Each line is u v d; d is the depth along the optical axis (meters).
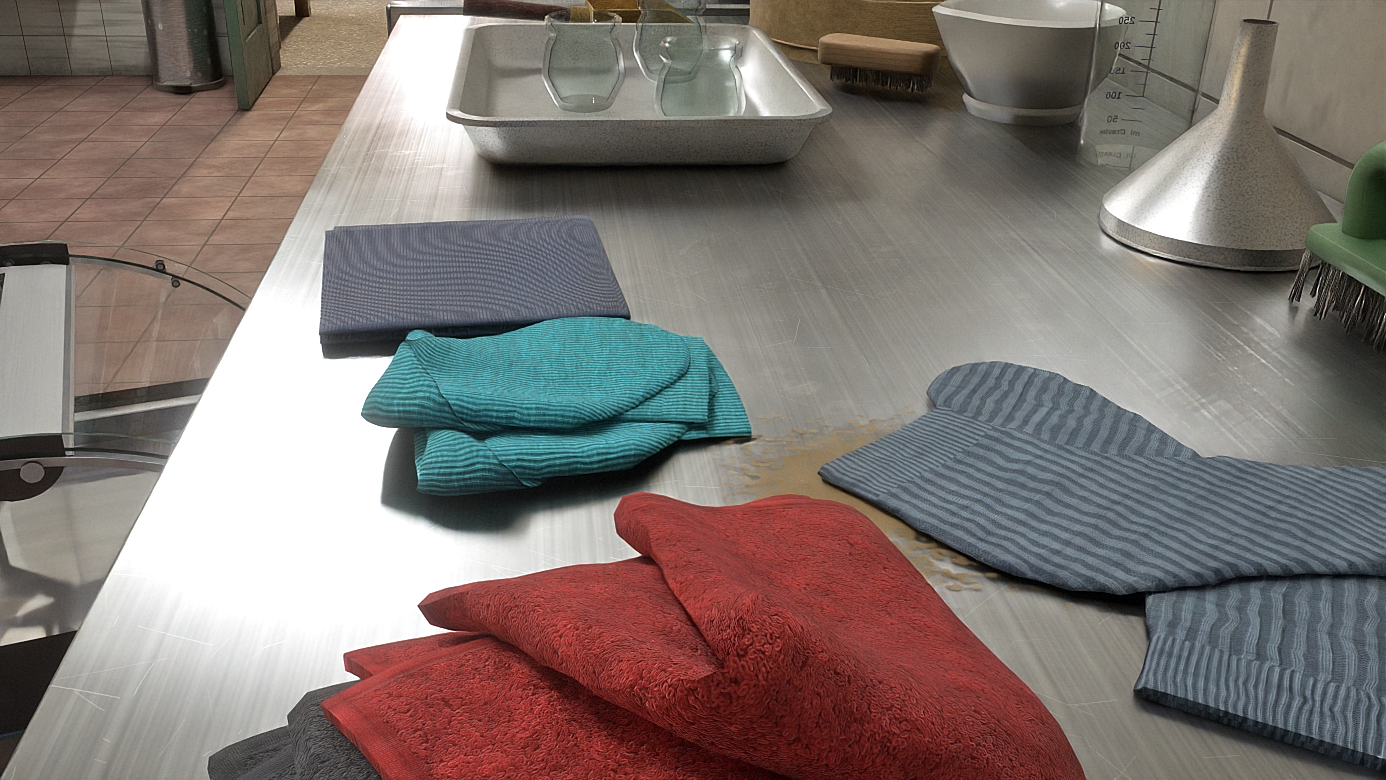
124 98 4.518
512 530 0.399
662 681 0.231
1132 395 0.497
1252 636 0.351
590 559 0.385
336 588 0.368
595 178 0.745
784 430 0.464
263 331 0.534
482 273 0.585
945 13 0.869
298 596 0.364
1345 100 0.737
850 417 0.474
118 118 4.265
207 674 0.332
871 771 0.233
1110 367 0.521
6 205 3.411
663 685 0.231
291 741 0.279
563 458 0.421
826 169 0.774
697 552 0.299
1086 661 0.346
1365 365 0.528
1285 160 0.641
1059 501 0.409
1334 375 0.519
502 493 0.419
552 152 0.751
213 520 0.400
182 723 0.315
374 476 0.427
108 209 3.401
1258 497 0.411
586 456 0.424
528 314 0.538
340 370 0.501
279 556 0.382
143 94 4.579
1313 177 0.770
